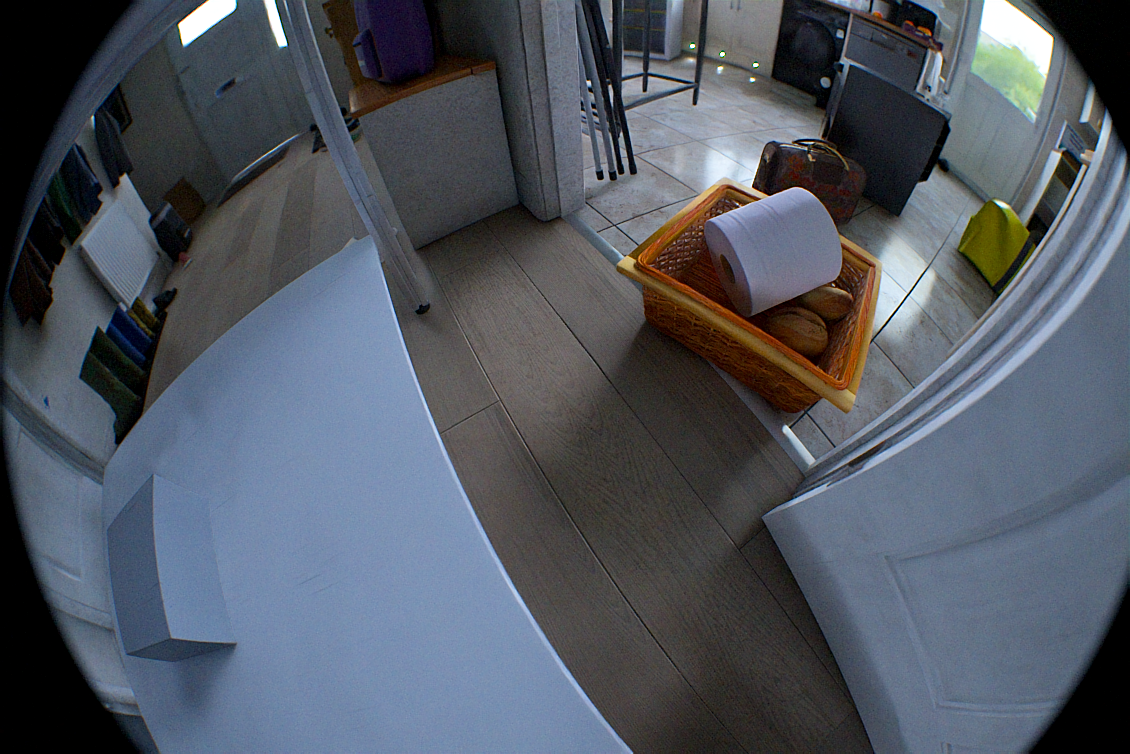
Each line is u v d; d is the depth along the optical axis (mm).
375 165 1293
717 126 1324
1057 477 72
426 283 832
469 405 654
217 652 199
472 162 805
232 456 360
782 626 423
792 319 625
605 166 1093
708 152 1161
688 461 583
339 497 338
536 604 474
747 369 617
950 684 132
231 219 1354
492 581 297
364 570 297
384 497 340
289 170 1556
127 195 693
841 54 1422
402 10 440
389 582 292
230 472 347
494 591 292
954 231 1008
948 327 712
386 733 199
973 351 206
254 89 1461
